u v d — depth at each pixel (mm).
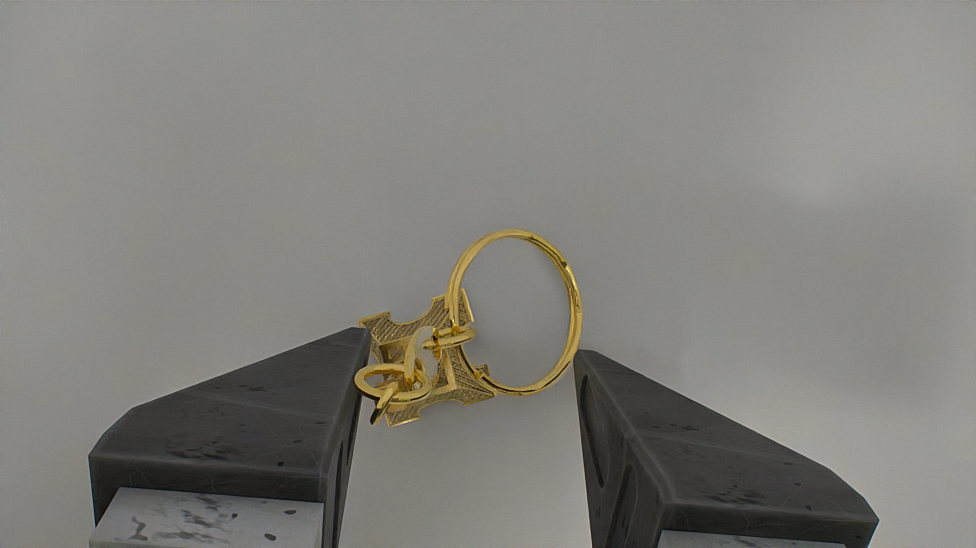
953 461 154
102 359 162
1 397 163
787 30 155
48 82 162
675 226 156
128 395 162
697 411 120
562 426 157
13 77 162
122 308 162
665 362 156
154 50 161
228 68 160
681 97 156
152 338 161
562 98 157
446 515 159
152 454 85
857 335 155
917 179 154
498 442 158
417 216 158
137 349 161
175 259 161
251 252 160
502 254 158
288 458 87
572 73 157
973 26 153
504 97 157
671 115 156
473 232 158
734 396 156
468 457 158
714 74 155
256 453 87
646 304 156
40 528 163
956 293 154
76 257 162
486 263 158
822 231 155
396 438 159
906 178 154
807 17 154
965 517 154
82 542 162
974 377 154
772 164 155
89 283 162
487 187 158
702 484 92
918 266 154
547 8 157
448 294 138
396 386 108
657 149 156
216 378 109
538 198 157
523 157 157
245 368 115
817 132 155
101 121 161
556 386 157
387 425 159
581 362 142
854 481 155
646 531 95
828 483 97
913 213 154
